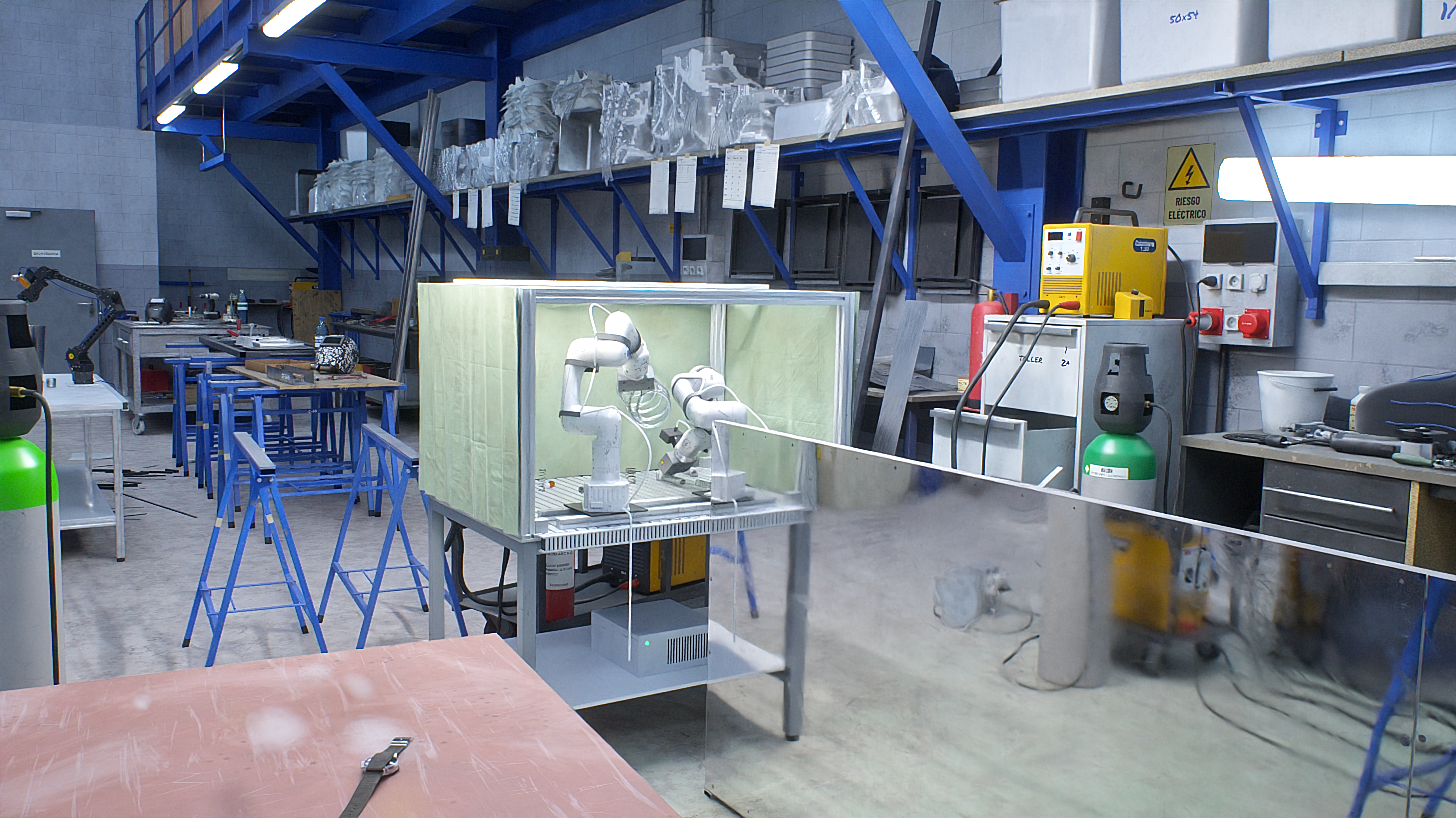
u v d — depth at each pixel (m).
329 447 9.574
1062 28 4.147
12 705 1.557
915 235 5.697
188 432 8.575
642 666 3.539
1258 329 4.014
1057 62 4.180
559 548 3.132
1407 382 3.538
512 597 4.450
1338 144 3.923
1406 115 3.733
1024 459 3.909
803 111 5.464
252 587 5.311
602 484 3.257
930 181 5.621
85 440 7.123
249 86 13.570
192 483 7.845
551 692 1.648
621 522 3.277
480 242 9.787
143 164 12.738
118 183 12.630
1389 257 3.794
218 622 3.837
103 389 6.207
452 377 3.429
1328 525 3.385
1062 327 4.047
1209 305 4.213
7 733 1.463
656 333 4.170
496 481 3.186
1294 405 3.791
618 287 4.004
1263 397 3.877
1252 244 4.093
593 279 8.788
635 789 1.341
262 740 1.458
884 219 5.816
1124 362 3.698
